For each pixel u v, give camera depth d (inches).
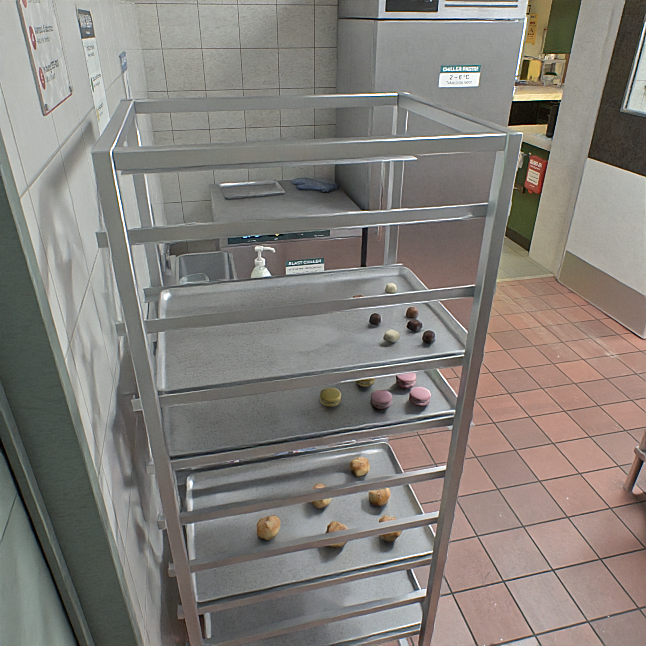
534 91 268.69
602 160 139.29
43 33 28.46
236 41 112.02
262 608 58.16
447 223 113.07
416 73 96.84
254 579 48.85
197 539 52.52
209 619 57.02
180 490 65.57
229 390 35.59
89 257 34.39
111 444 34.52
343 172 122.25
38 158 25.39
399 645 63.56
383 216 32.11
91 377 31.09
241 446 39.20
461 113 36.43
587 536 83.51
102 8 54.96
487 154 107.63
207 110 42.33
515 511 87.63
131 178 63.49
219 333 42.84
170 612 53.63
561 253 160.74
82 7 42.78
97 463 30.13
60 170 29.40
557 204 162.44
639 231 130.77
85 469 27.24
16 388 24.21
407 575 61.64
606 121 136.41
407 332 43.12
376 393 43.66
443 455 98.64
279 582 48.60
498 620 71.89
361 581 60.99
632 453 99.35
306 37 114.71
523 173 180.63
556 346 131.16
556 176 161.44
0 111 20.88
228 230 30.31
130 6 92.30
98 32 50.10
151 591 43.54
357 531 46.76
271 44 113.81
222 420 42.25
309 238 107.47
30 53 25.68
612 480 93.57
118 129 30.87
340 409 43.49
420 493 90.81
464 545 81.99
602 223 141.99
